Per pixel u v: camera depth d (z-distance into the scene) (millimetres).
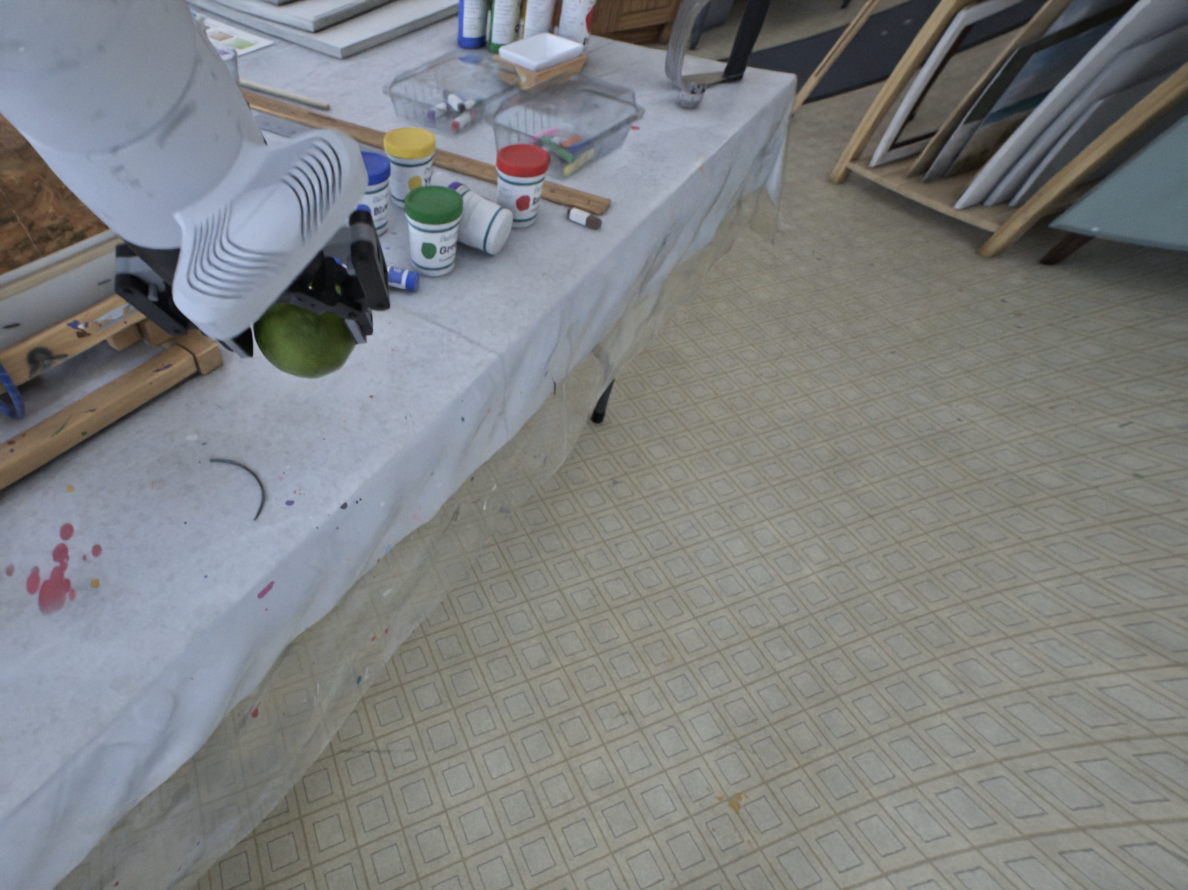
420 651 1194
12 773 374
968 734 1123
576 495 1438
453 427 587
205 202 236
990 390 1672
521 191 731
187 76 207
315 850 988
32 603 443
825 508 1424
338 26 1178
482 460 666
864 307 1904
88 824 403
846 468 1500
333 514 498
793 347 1782
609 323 809
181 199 233
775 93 1036
